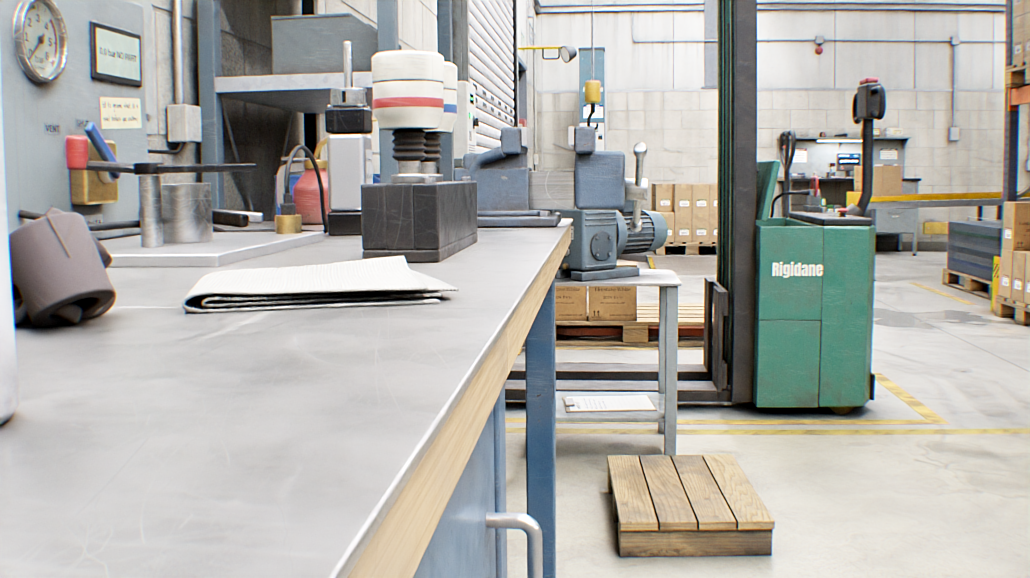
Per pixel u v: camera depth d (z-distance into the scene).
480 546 0.683
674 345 3.205
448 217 0.920
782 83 11.737
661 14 11.780
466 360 0.411
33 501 0.229
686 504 2.548
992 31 11.422
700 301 7.368
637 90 11.907
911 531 2.563
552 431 1.662
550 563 1.689
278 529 0.213
